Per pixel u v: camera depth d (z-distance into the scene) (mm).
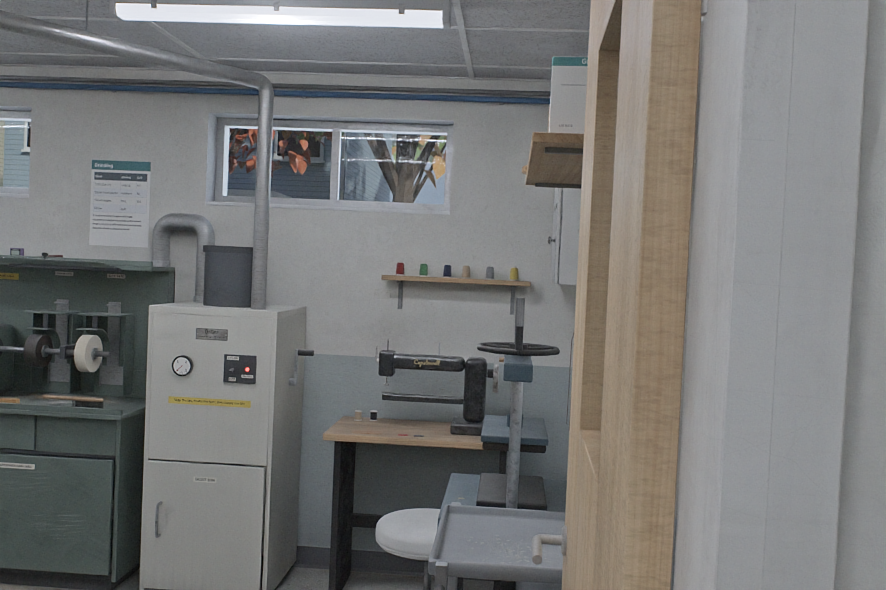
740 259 612
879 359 618
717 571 619
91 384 4168
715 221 668
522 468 4147
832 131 605
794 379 612
